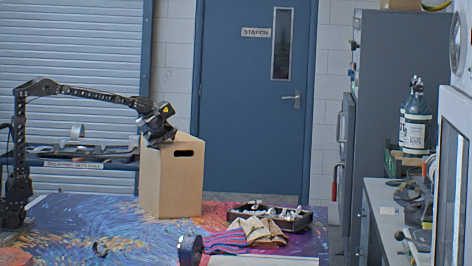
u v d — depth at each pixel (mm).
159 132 3541
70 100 6871
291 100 6907
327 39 6878
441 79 5232
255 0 6914
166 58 6911
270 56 6911
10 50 6907
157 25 6913
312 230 3509
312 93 6886
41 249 3102
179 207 3613
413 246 2939
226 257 3096
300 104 6905
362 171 5244
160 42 6912
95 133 6866
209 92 6923
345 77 6875
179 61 6908
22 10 6909
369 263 3947
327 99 6878
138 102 3474
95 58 6885
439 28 5232
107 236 3301
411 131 4779
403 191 4047
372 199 3954
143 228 3434
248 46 6915
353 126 5336
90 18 6895
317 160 6880
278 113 6909
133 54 6880
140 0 6885
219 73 6921
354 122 5336
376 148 5242
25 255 2734
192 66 6906
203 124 6925
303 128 6904
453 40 2551
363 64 5244
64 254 3054
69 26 6890
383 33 5241
